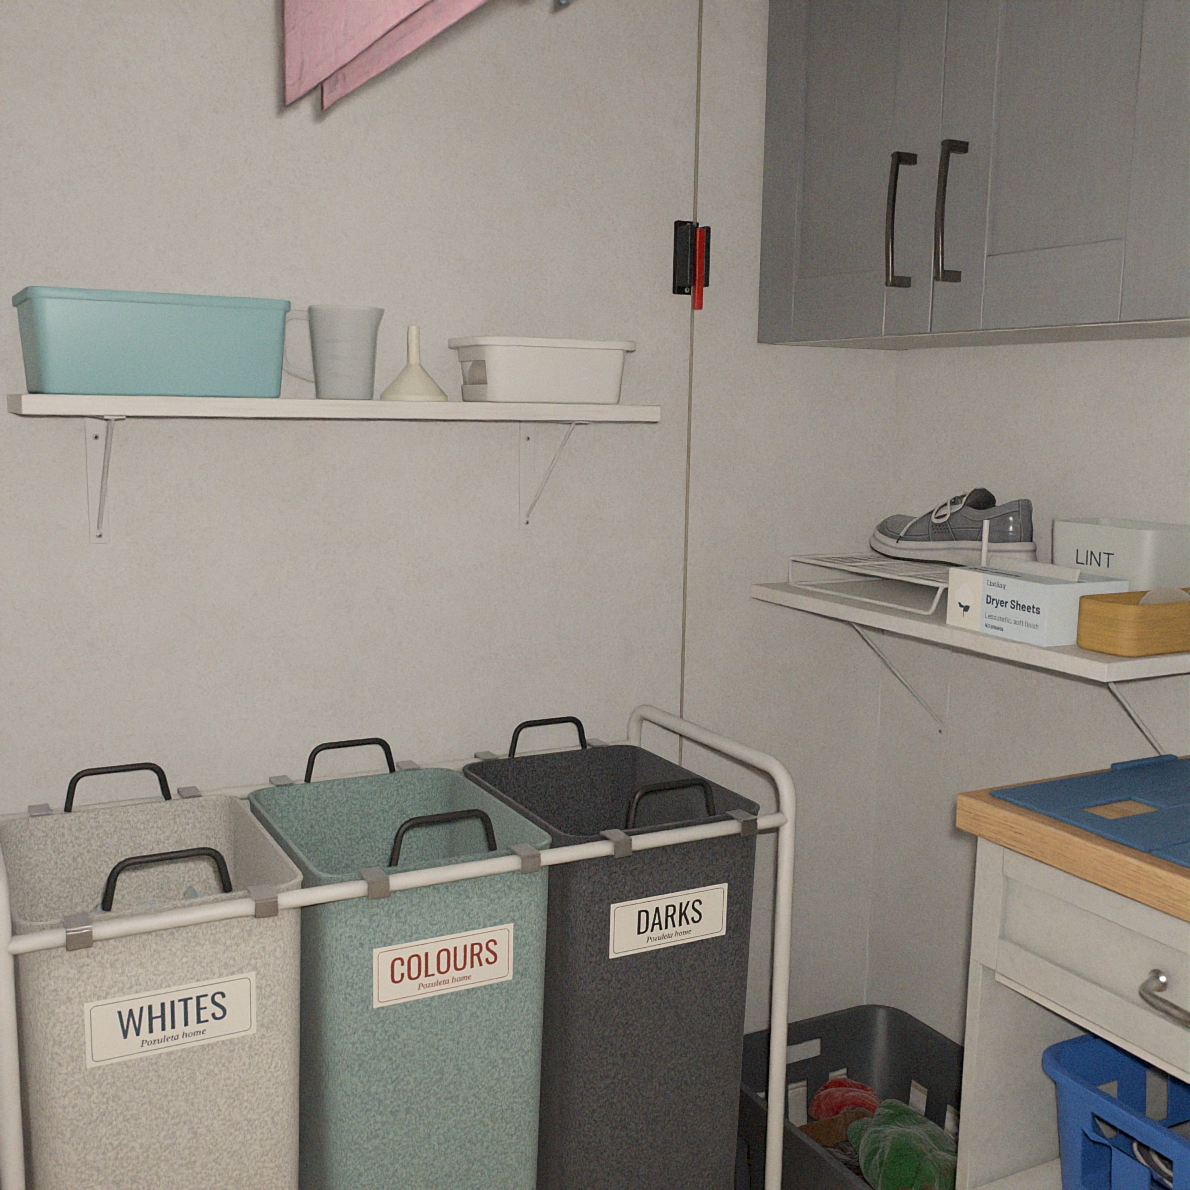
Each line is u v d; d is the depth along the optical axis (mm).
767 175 2017
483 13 1794
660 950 1618
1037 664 1546
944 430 2127
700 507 2073
